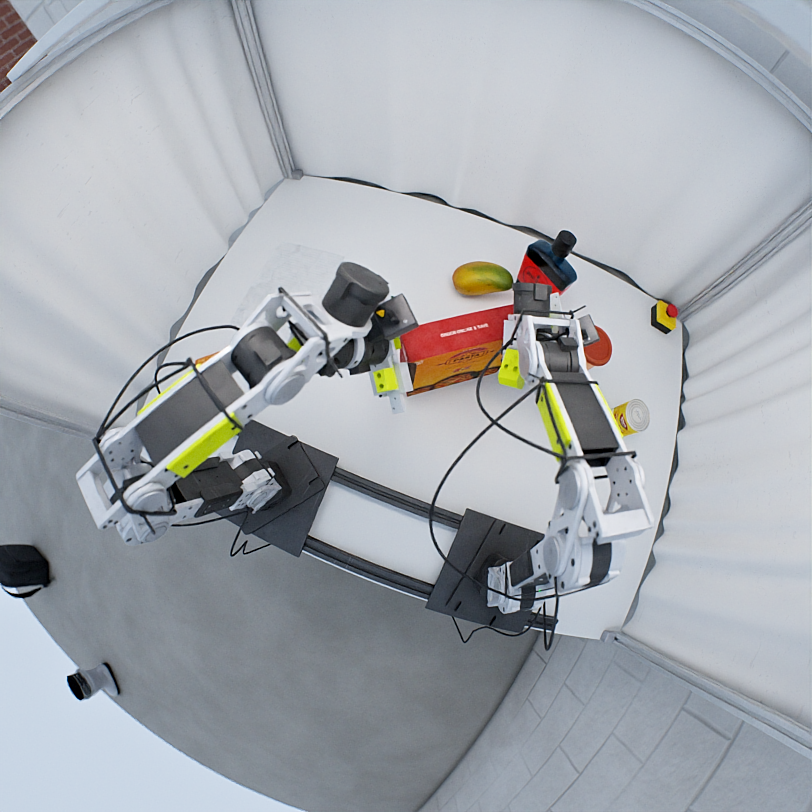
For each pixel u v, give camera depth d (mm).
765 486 373
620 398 759
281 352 313
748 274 507
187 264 763
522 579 399
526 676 1204
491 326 570
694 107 285
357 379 770
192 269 791
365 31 416
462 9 319
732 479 477
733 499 465
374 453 730
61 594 1282
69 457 1533
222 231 827
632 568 654
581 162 592
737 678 217
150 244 596
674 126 356
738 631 284
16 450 1526
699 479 594
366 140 763
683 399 1010
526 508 699
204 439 277
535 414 750
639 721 479
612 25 232
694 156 388
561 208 759
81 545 1395
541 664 1160
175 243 684
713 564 443
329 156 850
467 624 1367
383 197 908
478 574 617
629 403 654
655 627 519
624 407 661
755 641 233
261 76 537
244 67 502
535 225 868
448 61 465
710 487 543
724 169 358
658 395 761
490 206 854
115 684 1128
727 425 539
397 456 729
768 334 442
